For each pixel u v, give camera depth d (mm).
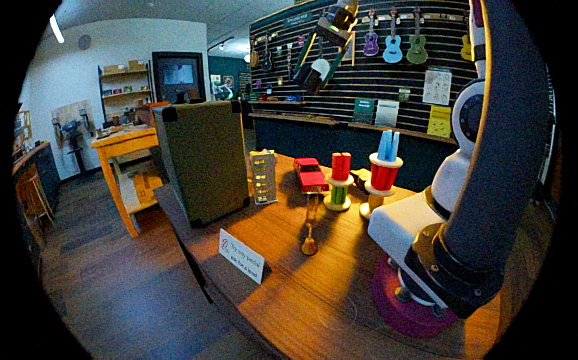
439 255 100
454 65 1214
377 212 177
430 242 118
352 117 2086
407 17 1319
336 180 459
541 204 1093
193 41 3443
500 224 62
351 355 163
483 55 102
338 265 312
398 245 147
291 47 2287
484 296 61
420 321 156
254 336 569
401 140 1799
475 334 117
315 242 371
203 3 2560
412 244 120
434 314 157
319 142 2531
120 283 826
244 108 5624
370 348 167
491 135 67
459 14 981
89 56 1934
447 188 154
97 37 1917
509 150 56
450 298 74
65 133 1926
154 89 3139
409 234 140
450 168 151
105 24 1933
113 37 2171
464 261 81
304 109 2512
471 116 125
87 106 2188
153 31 2730
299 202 517
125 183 1728
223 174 401
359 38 1729
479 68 113
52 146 1728
